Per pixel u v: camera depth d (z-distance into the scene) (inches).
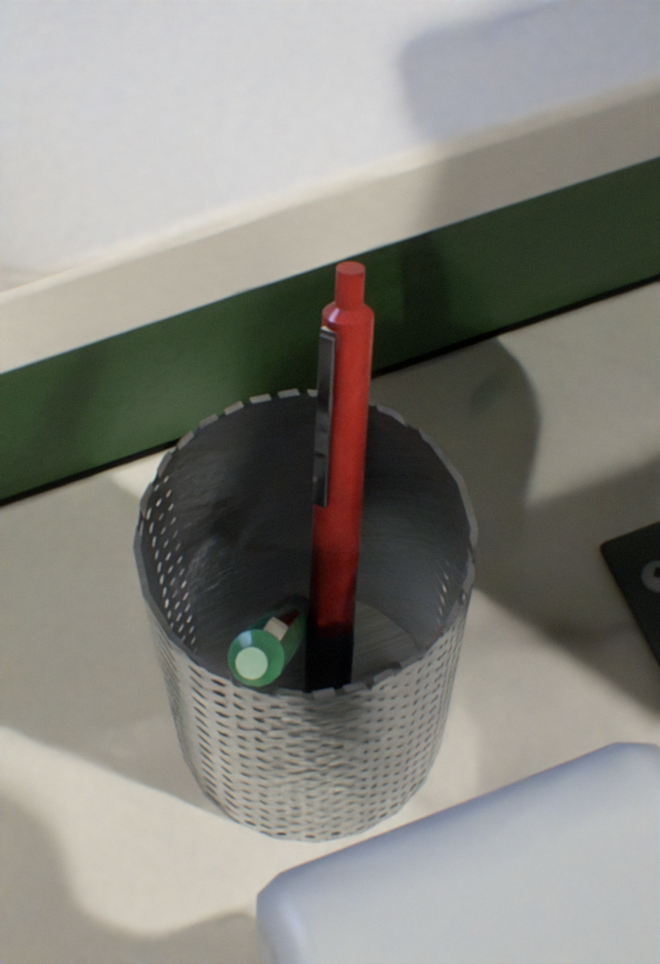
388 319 19.72
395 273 19.04
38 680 18.87
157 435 19.91
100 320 15.68
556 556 19.46
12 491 19.75
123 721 18.65
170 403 19.49
